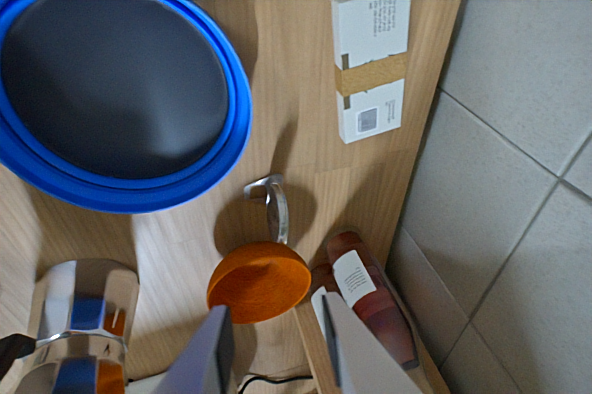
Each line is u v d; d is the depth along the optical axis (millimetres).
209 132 314
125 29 247
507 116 305
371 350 124
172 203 317
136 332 475
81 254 367
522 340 336
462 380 440
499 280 349
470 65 335
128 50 255
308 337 477
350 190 415
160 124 295
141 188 321
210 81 285
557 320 297
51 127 275
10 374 456
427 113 373
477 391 416
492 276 357
